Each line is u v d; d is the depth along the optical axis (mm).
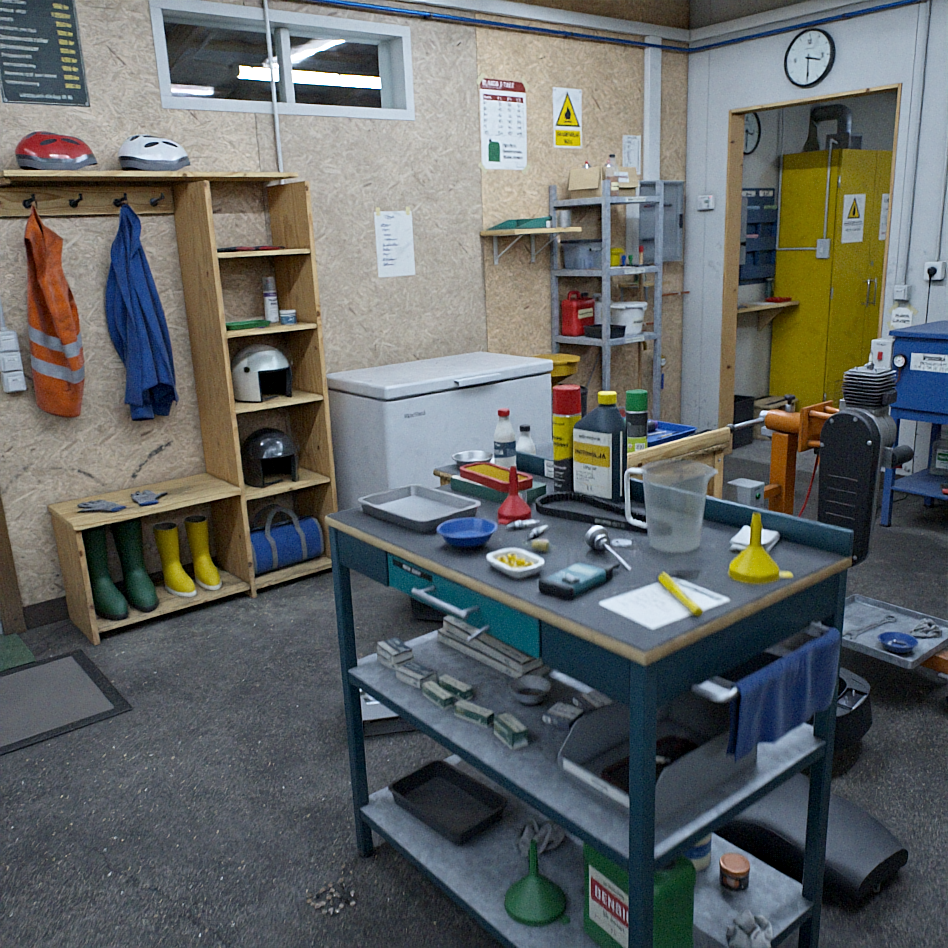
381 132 4070
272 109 3728
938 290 4401
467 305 4563
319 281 4016
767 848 2030
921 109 4294
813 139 6166
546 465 2133
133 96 3385
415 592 1627
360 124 3997
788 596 1469
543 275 4848
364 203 4084
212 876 2096
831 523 2715
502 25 4313
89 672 3122
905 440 4682
